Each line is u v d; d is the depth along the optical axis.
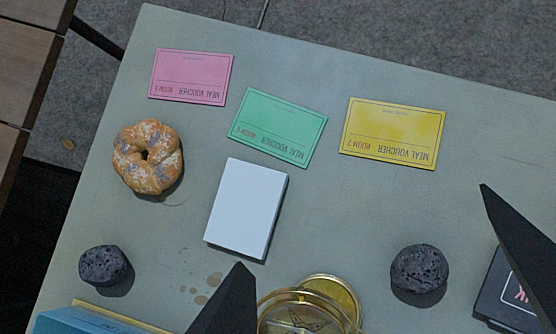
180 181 0.579
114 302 0.578
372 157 0.526
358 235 0.522
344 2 1.340
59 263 0.603
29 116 0.651
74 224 0.605
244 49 0.581
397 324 0.501
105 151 0.608
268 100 0.563
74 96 1.507
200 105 0.585
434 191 0.509
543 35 1.205
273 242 0.542
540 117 0.494
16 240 1.486
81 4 1.546
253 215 0.537
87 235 0.599
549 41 1.201
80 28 0.823
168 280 0.566
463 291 0.490
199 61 0.591
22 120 0.644
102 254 0.550
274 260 0.540
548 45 1.201
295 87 0.560
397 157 0.520
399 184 0.518
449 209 0.503
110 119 0.612
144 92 0.606
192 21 0.603
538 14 1.216
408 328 0.498
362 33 1.316
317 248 0.530
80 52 1.523
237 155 0.566
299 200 0.542
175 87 0.594
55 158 1.495
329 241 0.528
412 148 0.518
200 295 0.554
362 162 0.531
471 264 0.491
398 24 1.296
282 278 0.535
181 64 0.596
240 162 0.549
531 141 0.493
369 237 0.519
